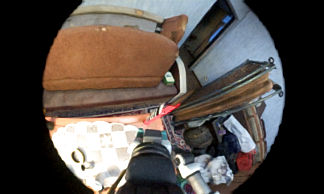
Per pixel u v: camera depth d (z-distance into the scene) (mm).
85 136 330
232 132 863
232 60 1339
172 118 1294
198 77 2241
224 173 409
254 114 717
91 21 363
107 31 294
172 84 1139
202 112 781
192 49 3225
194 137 971
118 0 417
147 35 413
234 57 1281
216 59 1684
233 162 669
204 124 1224
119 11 419
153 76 722
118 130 469
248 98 404
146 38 422
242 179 394
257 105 751
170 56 599
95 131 386
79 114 668
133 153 101
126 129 498
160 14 758
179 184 509
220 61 1603
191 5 672
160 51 527
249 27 725
